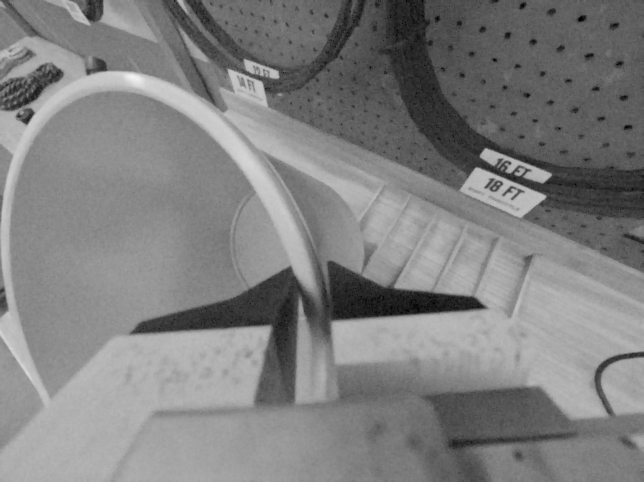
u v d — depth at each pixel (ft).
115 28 2.478
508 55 0.875
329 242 0.528
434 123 0.947
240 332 0.180
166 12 1.801
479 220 1.555
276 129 2.084
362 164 1.793
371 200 1.640
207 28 1.382
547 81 0.867
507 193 0.929
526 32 0.802
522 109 0.979
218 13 1.489
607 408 1.129
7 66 3.680
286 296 0.253
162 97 0.370
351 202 1.744
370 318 0.194
